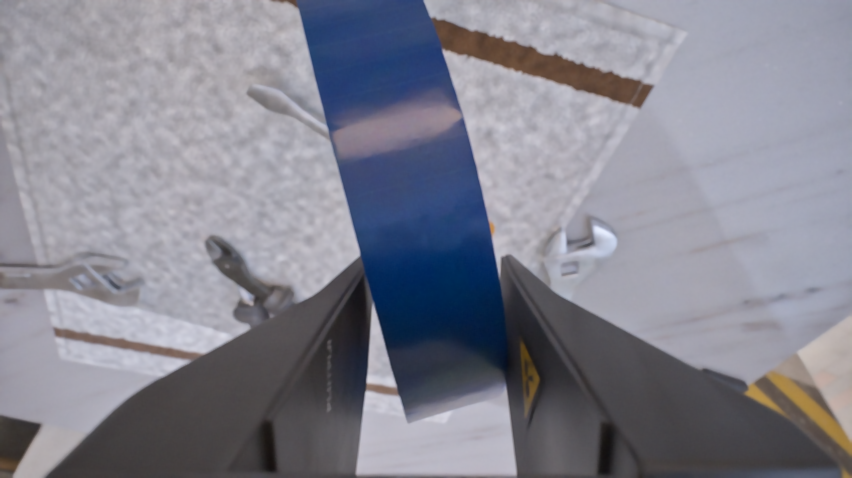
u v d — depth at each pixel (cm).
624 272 48.6
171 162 40.7
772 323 53.0
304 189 42.3
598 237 44.2
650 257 47.4
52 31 34.3
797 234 45.6
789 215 44.2
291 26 34.0
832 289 49.9
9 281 48.1
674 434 5.8
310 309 9.4
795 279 49.0
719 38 34.8
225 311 51.6
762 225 44.9
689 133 39.3
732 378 58.4
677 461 5.4
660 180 42.0
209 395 6.6
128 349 55.5
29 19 33.8
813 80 36.6
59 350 55.7
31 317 53.0
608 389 6.7
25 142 39.6
